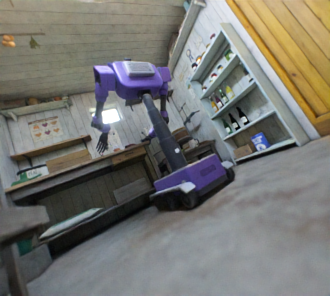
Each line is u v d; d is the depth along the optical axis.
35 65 1.961
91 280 0.666
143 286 0.460
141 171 2.598
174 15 2.155
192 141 2.479
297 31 1.307
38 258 1.215
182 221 0.872
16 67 1.885
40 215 0.736
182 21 2.298
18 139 2.212
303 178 0.685
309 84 1.355
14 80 2.020
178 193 1.239
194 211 0.951
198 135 2.937
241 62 1.650
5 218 0.512
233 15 1.650
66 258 1.325
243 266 0.360
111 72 1.381
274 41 1.467
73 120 2.540
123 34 2.088
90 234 2.096
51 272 1.102
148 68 1.582
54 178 1.702
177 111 3.263
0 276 1.082
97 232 1.983
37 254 1.222
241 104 1.934
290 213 0.477
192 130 3.055
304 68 1.346
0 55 1.701
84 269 0.844
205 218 0.757
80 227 2.087
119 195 1.910
